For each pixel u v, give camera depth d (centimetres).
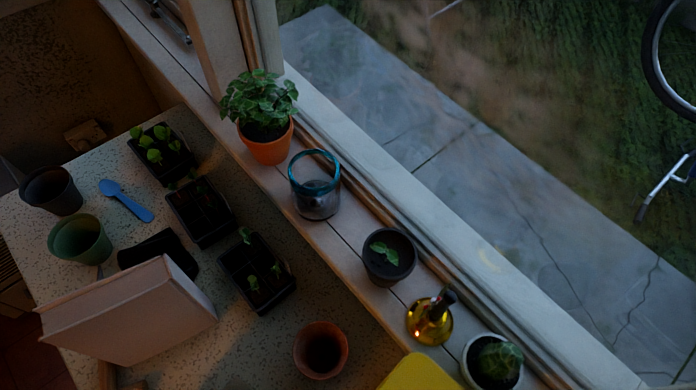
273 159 74.6
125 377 68.3
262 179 75.3
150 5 95.8
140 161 90.9
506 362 47.8
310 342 69.8
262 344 71.7
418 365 44.7
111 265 78.3
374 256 61.5
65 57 128.2
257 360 70.3
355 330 73.4
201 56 74.1
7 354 139.2
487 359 50.7
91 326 51.6
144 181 88.2
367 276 66.3
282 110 66.7
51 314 50.6
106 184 86.9
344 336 65.0
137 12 98.9
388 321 62.7
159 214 84.2
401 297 64.7
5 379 135.3
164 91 131.0
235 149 78.7
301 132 78.8
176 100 122.8
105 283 53.3
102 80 141.2
